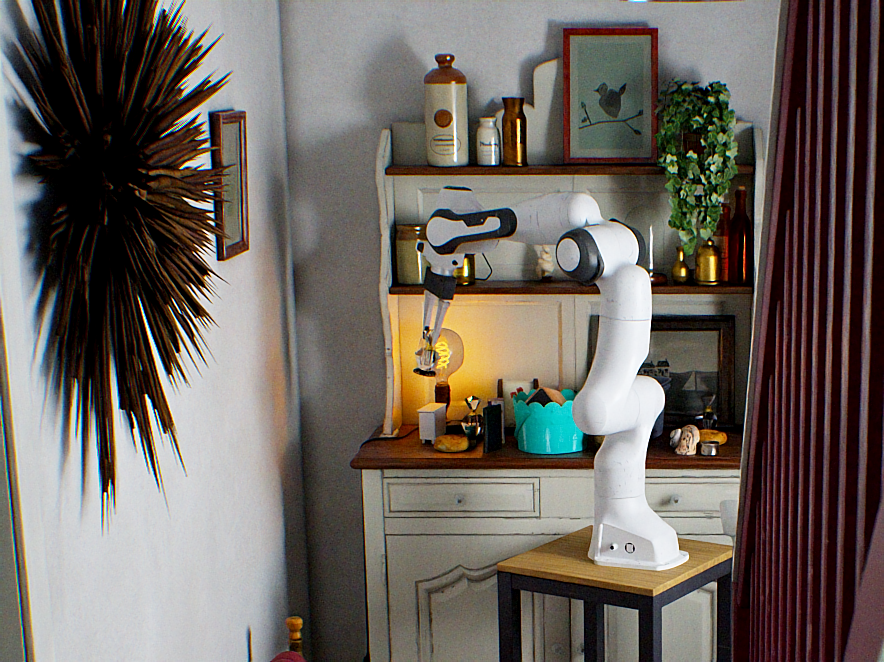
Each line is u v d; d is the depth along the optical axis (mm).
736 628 2422
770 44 4398
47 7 2736
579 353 4556
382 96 4442
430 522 4272
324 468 4683
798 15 1386
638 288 3754
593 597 3786
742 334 4539
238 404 3966
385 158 4330
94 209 2795
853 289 1088
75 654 2865
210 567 3720
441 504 4257
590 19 4389
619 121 4379
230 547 3892
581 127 4381
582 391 3789
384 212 4373
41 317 2709
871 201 967
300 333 4594
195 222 3111
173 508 3439
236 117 3845
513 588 3890
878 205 966
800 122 1487
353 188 4499
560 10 4384
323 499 4704
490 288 4371
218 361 3787
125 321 2778
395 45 4410
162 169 3012
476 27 4397
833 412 1217
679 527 4267
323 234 4529
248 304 4062
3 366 2532
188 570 3547
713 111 4238
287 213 4484
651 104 4369
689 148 4333
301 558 4656
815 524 1351
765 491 2010
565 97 4366
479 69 4422
